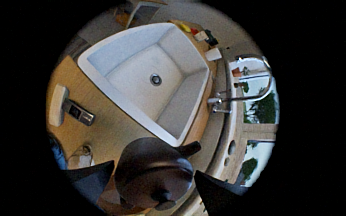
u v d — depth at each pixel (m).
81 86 0.118
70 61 0.085
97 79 0.142
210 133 0.335
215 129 0.327
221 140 0.285
